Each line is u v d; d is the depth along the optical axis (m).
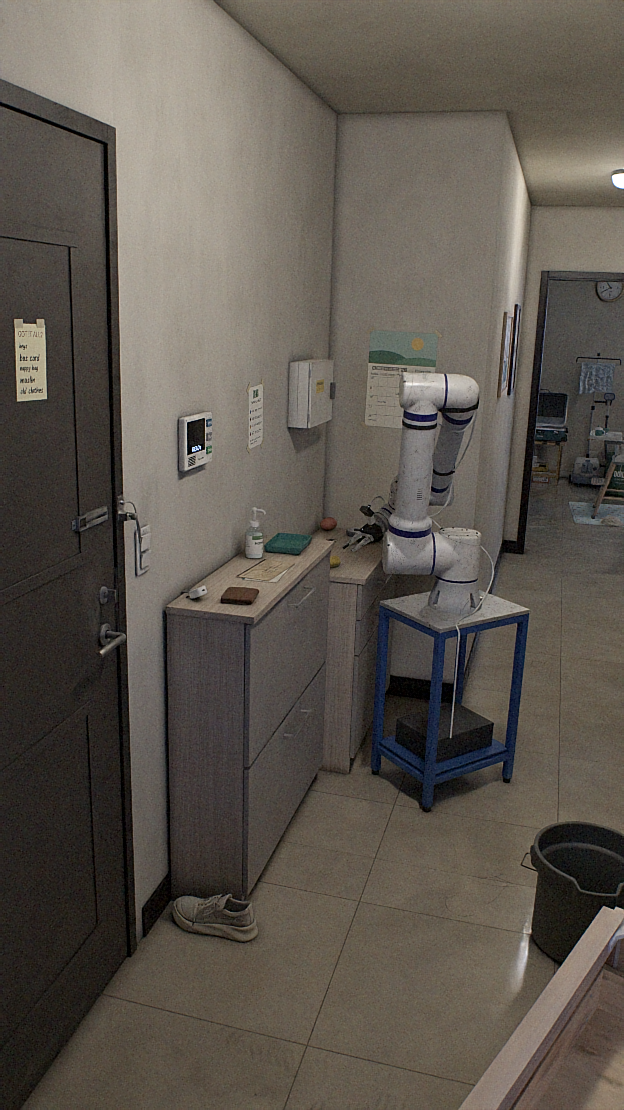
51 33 1.665
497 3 2.304
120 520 2.126
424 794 3.238
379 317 3.840
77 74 1.768
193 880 2.666
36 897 1.943
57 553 1.892
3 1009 1.851
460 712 3.509
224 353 2.714
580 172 4.841
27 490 1.758
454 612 3.213
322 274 3.697
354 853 2.984
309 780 3.260
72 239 1.812
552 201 6.040
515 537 6.925
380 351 3.874
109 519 2.104
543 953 2.528
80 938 2.166
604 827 2.633
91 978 2.246
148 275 2.169
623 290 9.787
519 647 3.317
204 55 2.344
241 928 2.532
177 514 2.492
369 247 3.777
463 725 3.397
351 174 3.721
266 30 2.600
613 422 10.194
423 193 3.664
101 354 1.987
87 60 1.798
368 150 3.679
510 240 4.491
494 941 2.573
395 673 4.236
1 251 1.595
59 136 1.732
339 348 3.920
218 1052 2.147
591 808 3.306
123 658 2.233
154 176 2.143
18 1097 1.942
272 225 3.022
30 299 1.699
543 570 6.493
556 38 2.570
